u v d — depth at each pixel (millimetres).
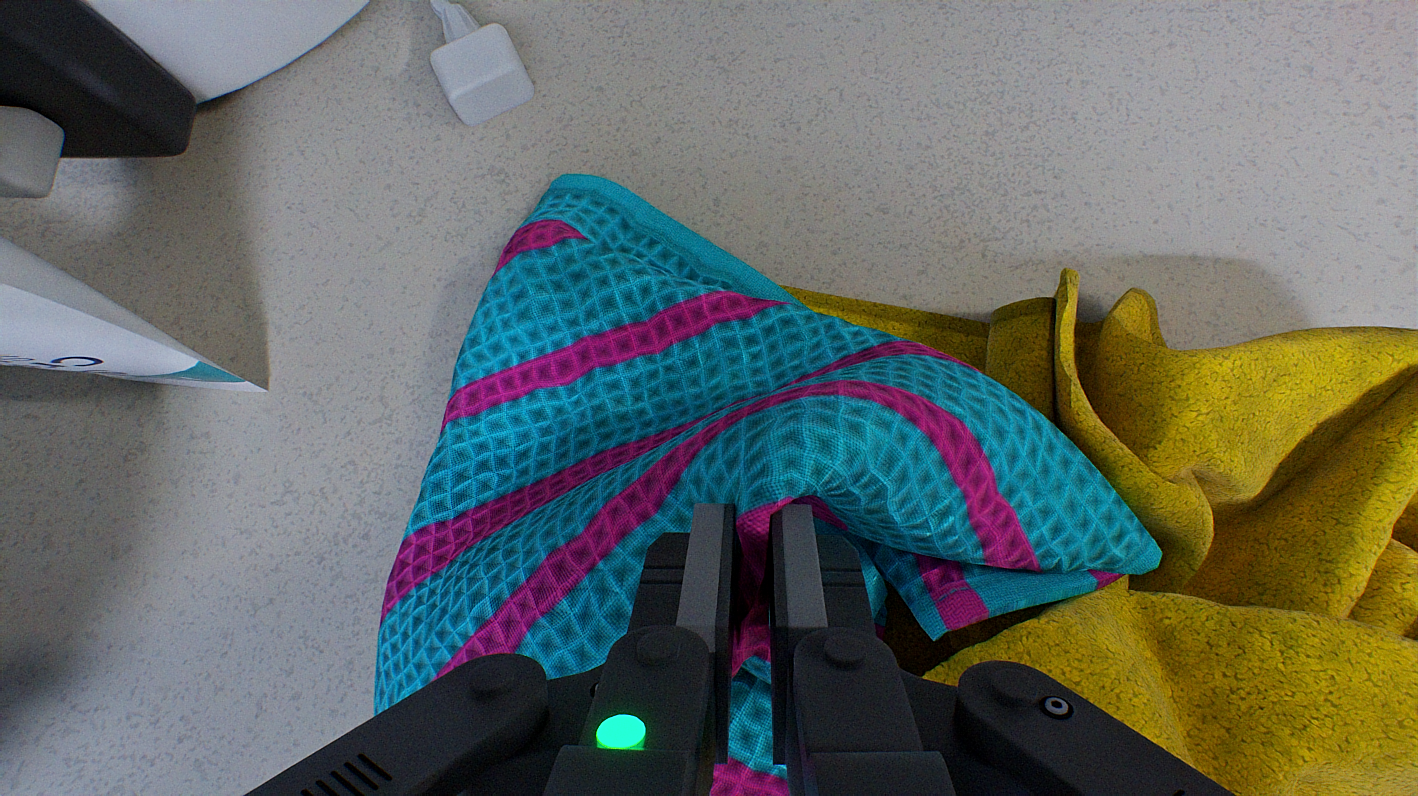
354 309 256
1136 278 238
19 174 220
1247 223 240
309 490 240
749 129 262
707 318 219
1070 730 86
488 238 259
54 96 223
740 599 134
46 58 211
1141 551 188
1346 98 248
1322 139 245
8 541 243
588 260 225
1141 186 246
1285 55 254
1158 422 189
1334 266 234
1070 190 247
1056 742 85
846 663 95
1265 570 190
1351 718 164
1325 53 253
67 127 235
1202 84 254
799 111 263
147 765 221
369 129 275
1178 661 179
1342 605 180
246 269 263
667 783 73
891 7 271
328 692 223
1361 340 191
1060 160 250
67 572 239
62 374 257
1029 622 175
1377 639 167
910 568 192
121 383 255
